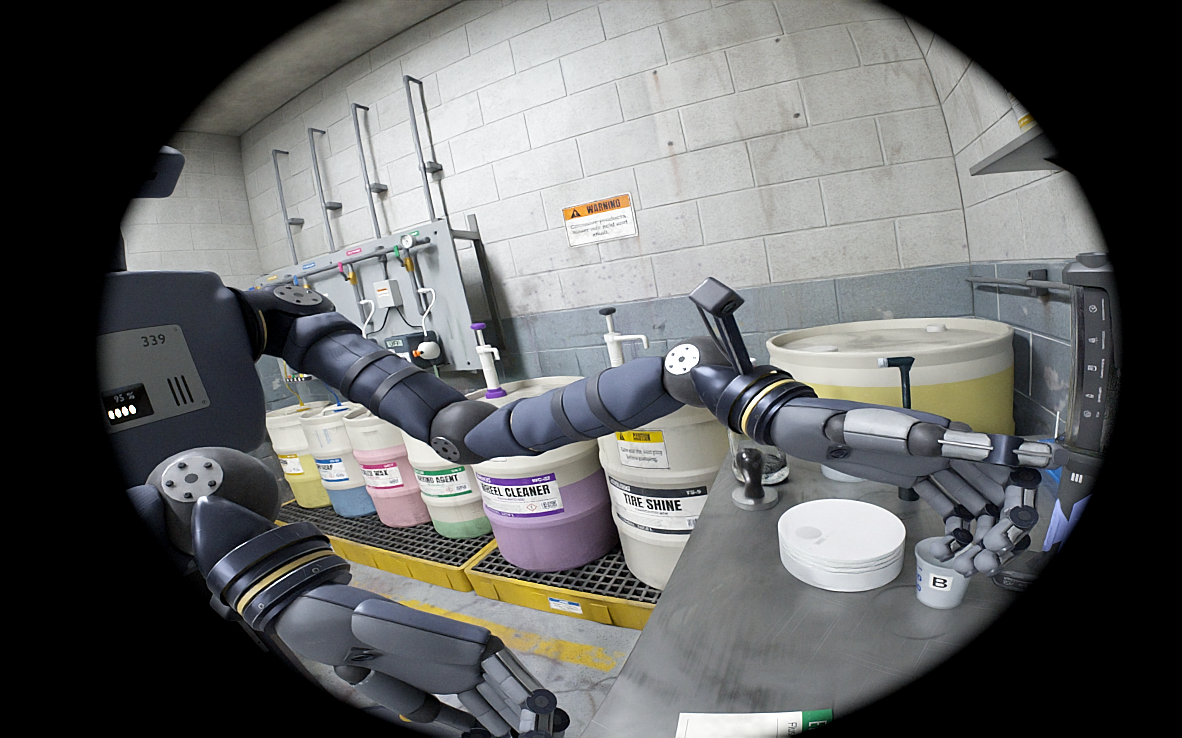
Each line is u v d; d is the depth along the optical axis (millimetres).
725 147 1448
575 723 927
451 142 1864
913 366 846
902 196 1280
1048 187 704
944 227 1255
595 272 1753
